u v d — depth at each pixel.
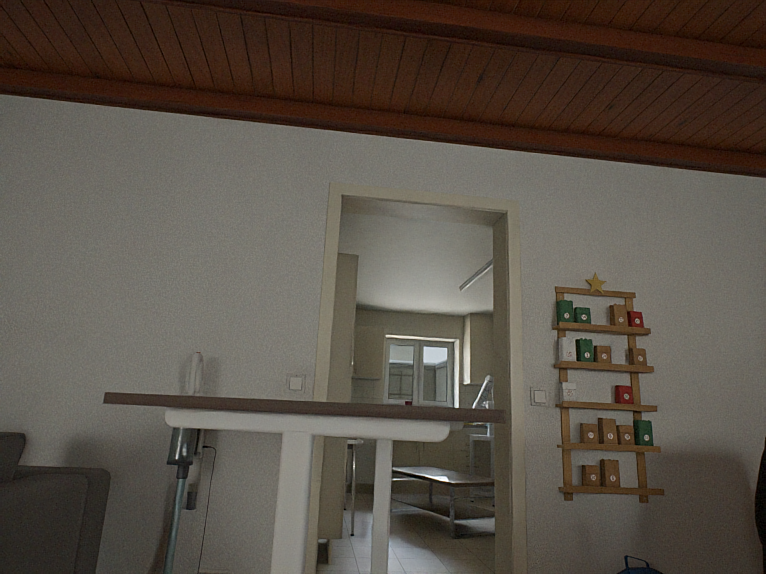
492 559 3.609
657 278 2.604
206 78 2.339
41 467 1.943
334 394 3.577
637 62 1.995
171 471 2.107
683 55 1.937
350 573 3.141
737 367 2.543
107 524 2.032
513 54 2.091
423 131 2.535
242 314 2.296
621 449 2.281
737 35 1.934
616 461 2.291
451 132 2.545
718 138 2.622
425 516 5.043
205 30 2.040
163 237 2.334
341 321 3.707
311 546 2.093
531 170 2.662
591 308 2.519
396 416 0.842
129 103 2.437
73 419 2.107
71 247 2.271
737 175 2.819
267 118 2.507
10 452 1.667
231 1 1.794
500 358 2.504
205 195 2.406
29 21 2.037
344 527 4.389
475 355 7.085
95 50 2.188
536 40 1.909
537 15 1.888
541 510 2.257
